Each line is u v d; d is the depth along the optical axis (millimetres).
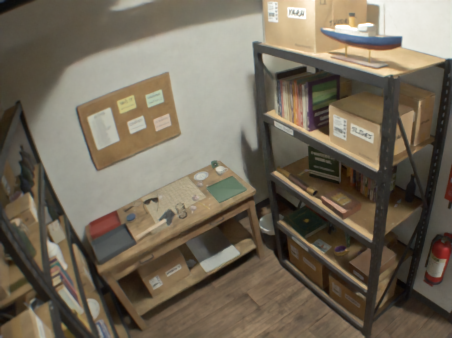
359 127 1761
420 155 2284
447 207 2292
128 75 2232
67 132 2006
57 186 2075
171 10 2249
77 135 2084
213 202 2704
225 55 2815
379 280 2404
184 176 3008
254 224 3052
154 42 2275
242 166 3517
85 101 2036
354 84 2447
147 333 2486
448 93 1838
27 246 1165
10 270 1022
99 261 2021
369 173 1781
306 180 2543
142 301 2569
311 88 1942
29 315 742
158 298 2621
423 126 1952
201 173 3024
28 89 1622
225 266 3224
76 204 2264
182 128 2817
